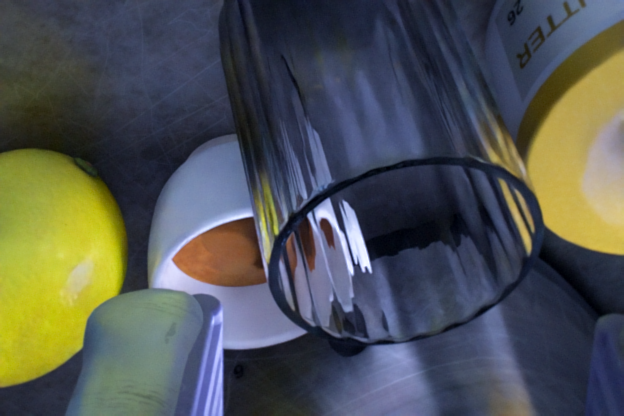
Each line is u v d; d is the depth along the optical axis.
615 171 0.383
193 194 0.407
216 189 0.403
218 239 0.431
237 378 0.468
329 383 0.447
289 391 0.454
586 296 0.522
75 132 0.429
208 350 0.139
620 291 0.523
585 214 0.396
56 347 0.404
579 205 0.393
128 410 0.127
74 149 0.434
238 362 0.472
